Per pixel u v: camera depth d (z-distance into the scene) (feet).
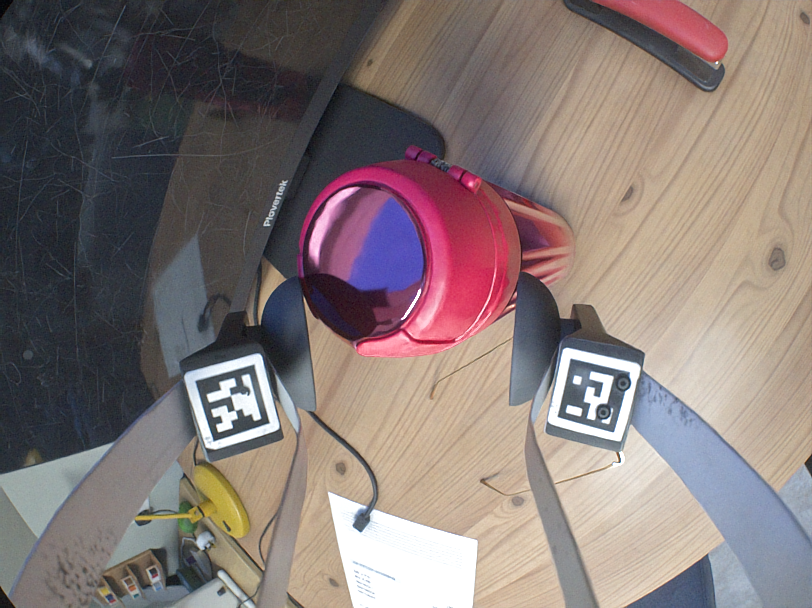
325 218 0.346
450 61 1.010
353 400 1.370
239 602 2.303
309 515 1.647
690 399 0.828
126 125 0.519
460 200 0.331
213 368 0.237
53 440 0.703
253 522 1.967
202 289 0.952
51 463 1.306
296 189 1.294
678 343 0.834
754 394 0.728
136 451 0.164
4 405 0.506
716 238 0.750
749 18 0.532
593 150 0.873
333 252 0.343
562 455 1.025
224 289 1.022
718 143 0.701
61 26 0.270
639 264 0.863
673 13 0.537
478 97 0.992
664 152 0.782
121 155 0.549
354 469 1.431
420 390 1.225
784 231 0.640
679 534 0.852
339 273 0.343
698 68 0.657
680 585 1.364
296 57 0.714
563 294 0.971
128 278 0.729
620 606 0.957
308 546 1.719
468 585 1.258
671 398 0.201
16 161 0.347
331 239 0.343
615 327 0.914
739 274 0.729
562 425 0.268
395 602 1.485
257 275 1.497
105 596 2.219
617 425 0.243
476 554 1.217
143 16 0.393
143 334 0.858
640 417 0.236
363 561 1.524
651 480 0.897
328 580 1.712
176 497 2.750
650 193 0.820
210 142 0.704
